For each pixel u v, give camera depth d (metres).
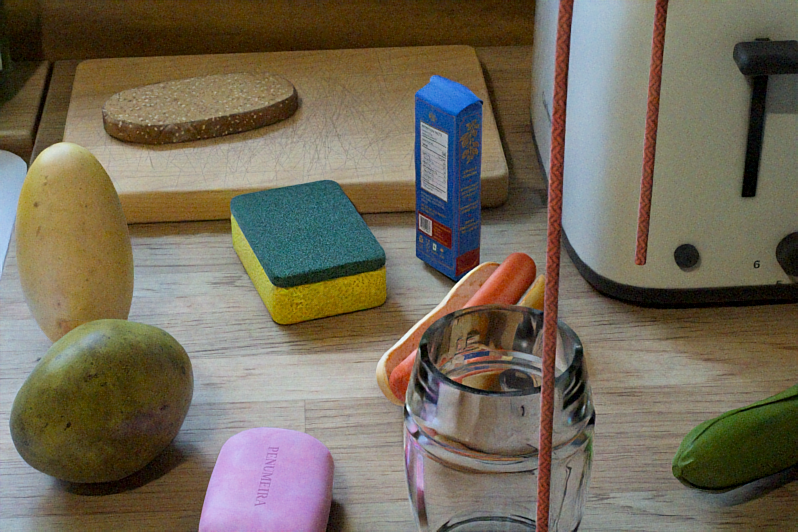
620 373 0.918
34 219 0.893
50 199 0.888
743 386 0.908
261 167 1.065
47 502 0.834
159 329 0.853
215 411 0.894
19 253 0.908
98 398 0.807
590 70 0.930
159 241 1.036
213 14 1.240
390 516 0.823
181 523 0.820
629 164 0.924
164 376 0.828
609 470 0.850
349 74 1.173
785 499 0.831
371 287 0.964
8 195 1.105
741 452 0.806
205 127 1.092
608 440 0.870
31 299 0.910
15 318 0.968
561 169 0.553
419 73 1.174
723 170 0.921
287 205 1.006
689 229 0.937
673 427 0.879
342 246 0.967
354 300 0.964
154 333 0.843
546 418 0.602
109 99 1.115
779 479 0.843
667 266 0.949
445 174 0.957
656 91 0.622
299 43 1.255
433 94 0.947
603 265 0.964
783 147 0.917
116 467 0.820
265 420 0.887
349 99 1.142
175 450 0.867
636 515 0.822
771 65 0.863
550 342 0.586
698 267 0.950
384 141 1.092
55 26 1.238
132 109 1.103
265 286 0.962
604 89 0.919
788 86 0.900
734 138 0.912
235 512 0.777
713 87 0.897
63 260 0.888
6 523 0.821
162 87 1.128
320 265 0.950
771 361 0.926
